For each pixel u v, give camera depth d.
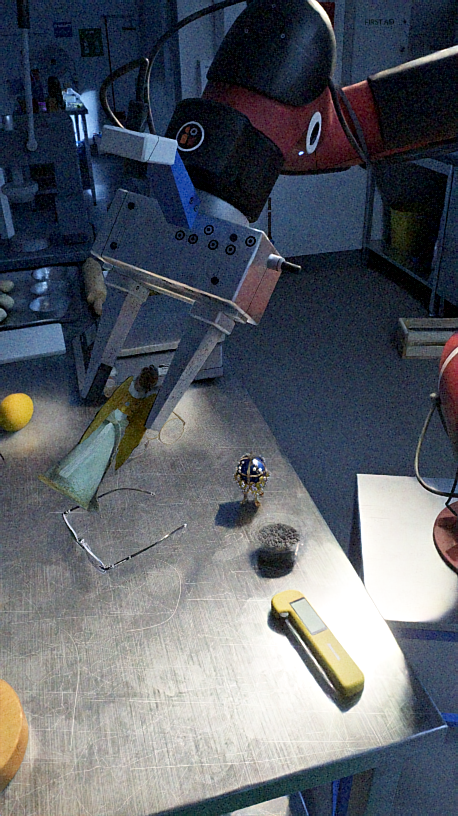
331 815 1.396
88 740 0.652
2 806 0.595
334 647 0.720
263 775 0.616
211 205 0.472
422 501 1.055
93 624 0.782
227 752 0.638
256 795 0.616
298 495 0.985
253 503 0.972
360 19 3.551
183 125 0.449
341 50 3.755
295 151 0.577
